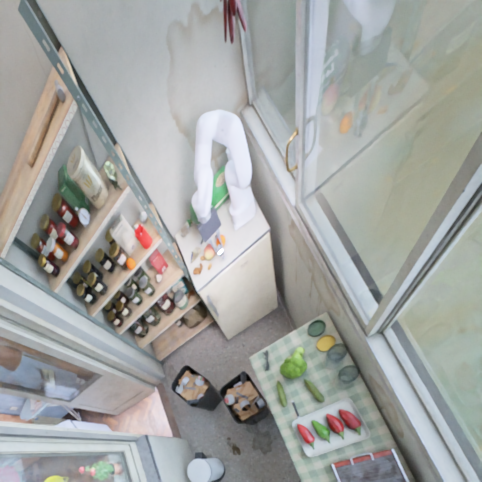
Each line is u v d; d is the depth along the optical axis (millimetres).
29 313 1376
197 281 1509
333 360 1101
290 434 1210
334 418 1072
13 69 872
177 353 2586
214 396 2061
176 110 1094
